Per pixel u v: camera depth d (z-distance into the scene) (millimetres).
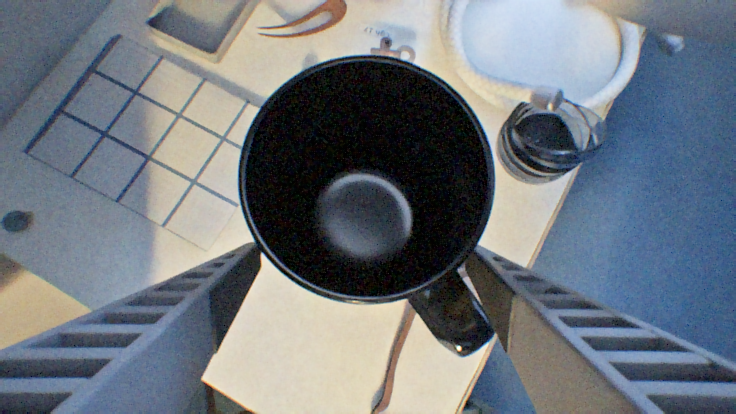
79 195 496
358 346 464
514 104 518
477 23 562
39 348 77
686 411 67
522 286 114
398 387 456
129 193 492
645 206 1296
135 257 481
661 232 1278
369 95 172
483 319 151
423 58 549
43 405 65
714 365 76
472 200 157
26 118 517
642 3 145
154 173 499
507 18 565
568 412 83
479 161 149
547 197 509
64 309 803
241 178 139
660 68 1407
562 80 546
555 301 105
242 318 468
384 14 562
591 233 1273
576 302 105
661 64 1411
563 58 553
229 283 123
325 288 134
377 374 458
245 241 488
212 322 112
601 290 1234
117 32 547
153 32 535
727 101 1384
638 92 1385
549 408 91
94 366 75
